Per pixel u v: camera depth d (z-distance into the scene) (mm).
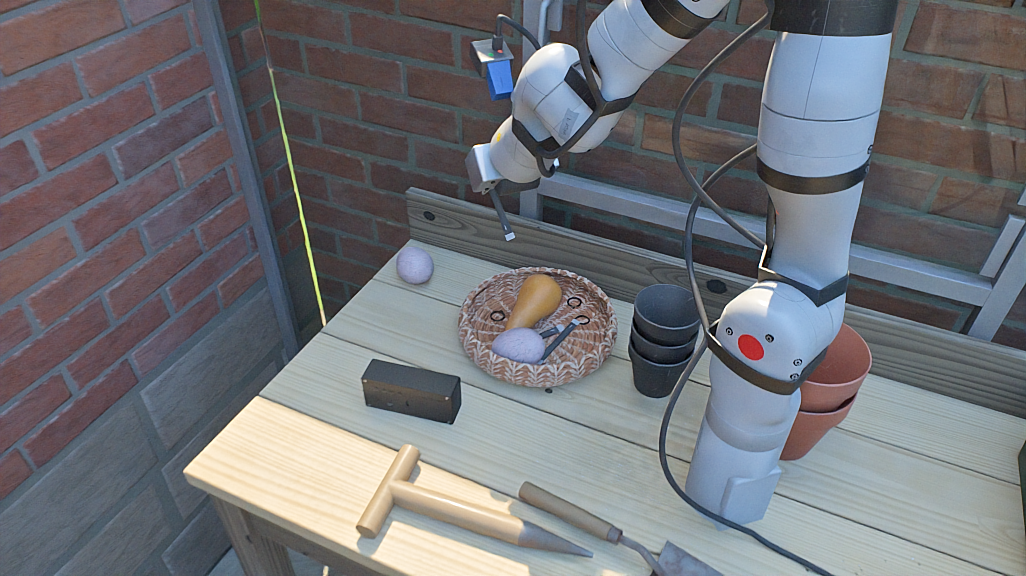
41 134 1059
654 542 847
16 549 1221
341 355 1075
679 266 1092
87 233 1177
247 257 1554
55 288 1150
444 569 817
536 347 1014
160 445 1471
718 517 827
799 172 591
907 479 921
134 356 1340
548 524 863
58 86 1064
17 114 1021
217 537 1731
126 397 1353
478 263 1251
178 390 1471
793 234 675
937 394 1033
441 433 965
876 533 861
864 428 983
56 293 1154
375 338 1104
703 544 846
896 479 920
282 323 1706
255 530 1009
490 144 873
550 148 758
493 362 1007
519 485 905
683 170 715
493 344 1038
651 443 958
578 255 1161
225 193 1436
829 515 878
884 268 993
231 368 1606
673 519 871
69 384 1228
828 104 554
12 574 1227
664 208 1085
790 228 672
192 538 1643
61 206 1121
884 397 1027
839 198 608
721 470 809
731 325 702
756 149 692
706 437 811
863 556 837
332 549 860
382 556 828
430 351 1084
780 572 821
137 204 1251
